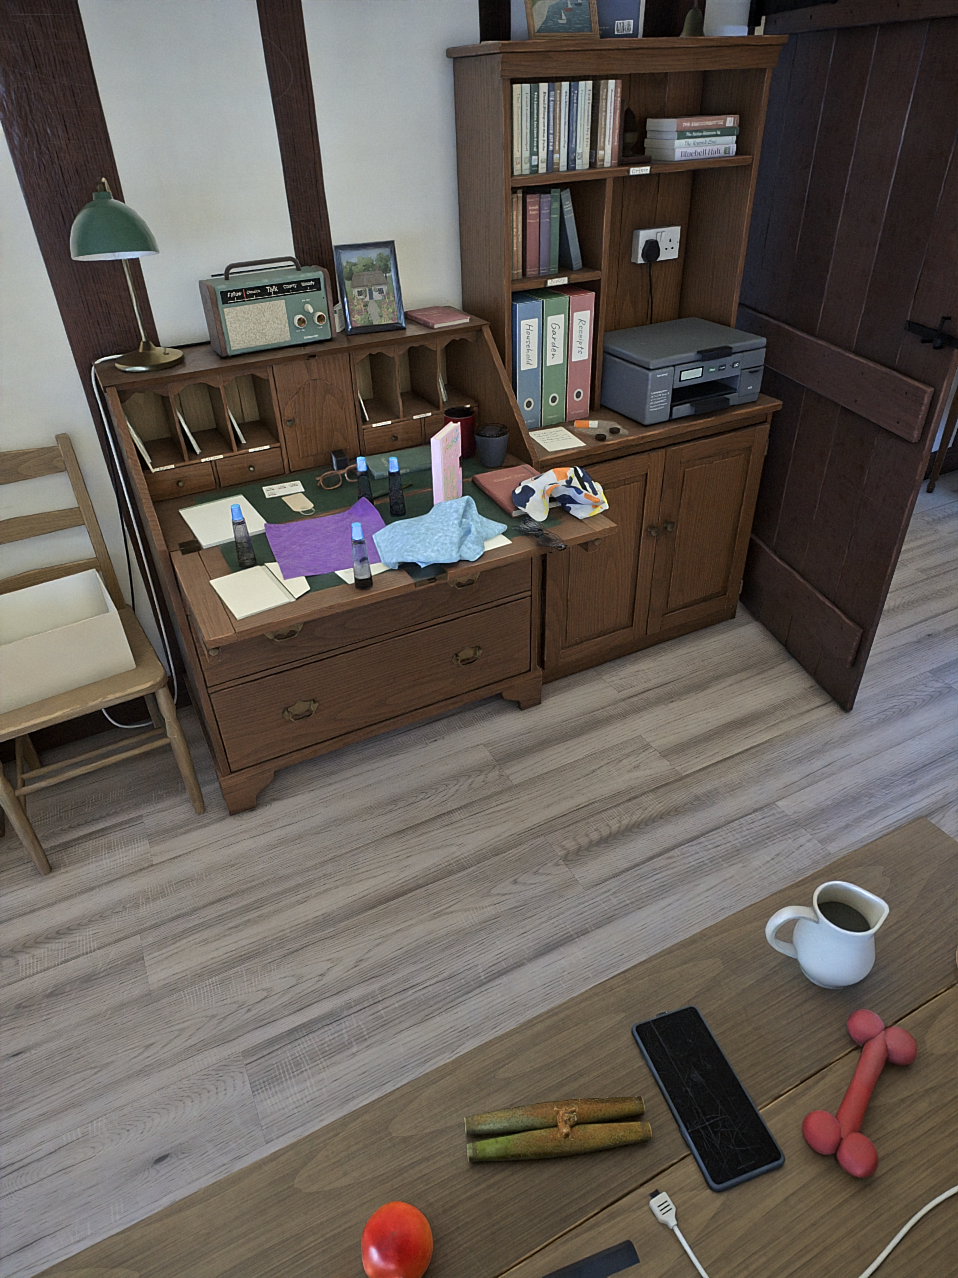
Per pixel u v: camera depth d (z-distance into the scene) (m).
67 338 1.860
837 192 2.044
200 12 1.674
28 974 1.748
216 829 2.075
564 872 1.921
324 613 1.506
